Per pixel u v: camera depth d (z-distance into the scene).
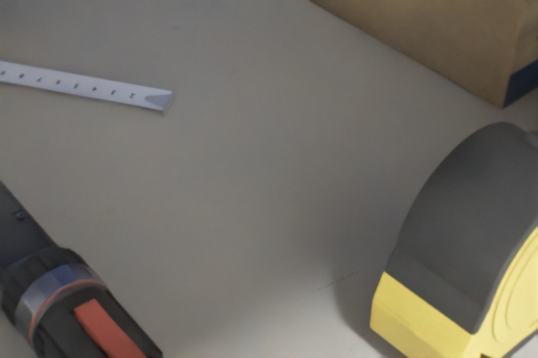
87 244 0.479
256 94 0.565
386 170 0.522
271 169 0.520
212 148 0.531
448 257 0.397
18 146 0.528
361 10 0.604
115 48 0.593
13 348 0.434
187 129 0.542
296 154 0.529
